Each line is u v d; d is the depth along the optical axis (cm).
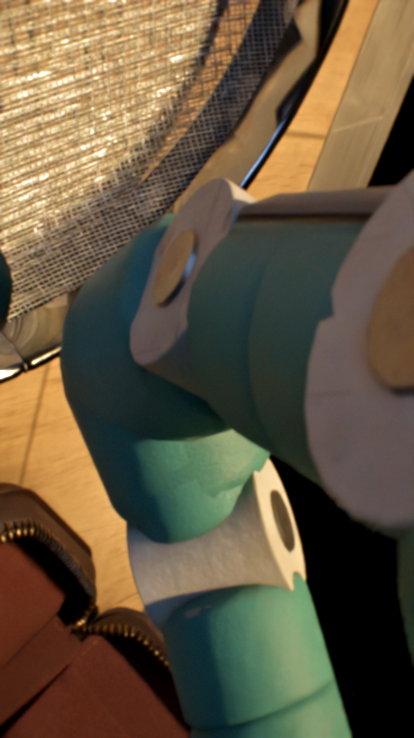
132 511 7.9
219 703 7.4
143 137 16.8
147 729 26.2
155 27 15.2
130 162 16.7
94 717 25.9
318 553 283.8
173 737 26.2
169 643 7.9
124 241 16.1
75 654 26.3
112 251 16.0
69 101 14.7
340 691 257.4
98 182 16.6
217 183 6.2
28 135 14.5
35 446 20.3
